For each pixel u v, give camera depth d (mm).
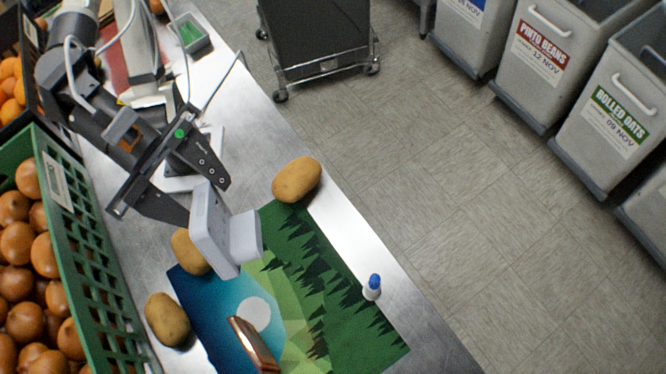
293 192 646
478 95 1851
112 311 536
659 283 1383
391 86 1910
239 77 830
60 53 353
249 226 444
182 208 413
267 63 2046
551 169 1652
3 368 444
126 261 668
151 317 568
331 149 1781
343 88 1927
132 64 567
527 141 1722
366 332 588
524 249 1512
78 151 767
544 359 1323
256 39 2138
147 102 594
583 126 1347
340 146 1784
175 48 895
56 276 514
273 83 1980
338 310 605
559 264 1471
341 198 687
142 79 572
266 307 616
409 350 570
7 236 524
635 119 1108
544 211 1572
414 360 564
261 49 2098
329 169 1738
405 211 1626
